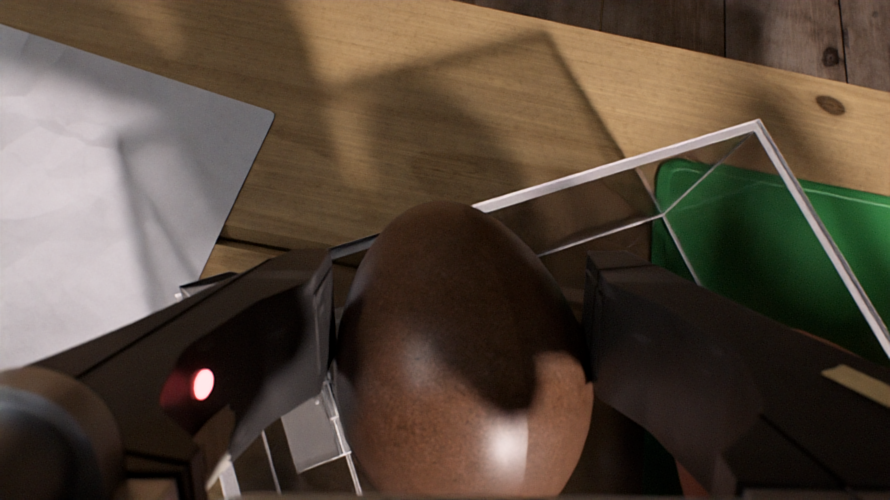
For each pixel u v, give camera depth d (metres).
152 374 0.083
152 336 0.094
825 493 0.061
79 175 0.261
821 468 0.064
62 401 0.057
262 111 0.281
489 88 0.300
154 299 0.246
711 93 0.315
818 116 0.318
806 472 0.063
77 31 0.285
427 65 0.301
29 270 0.245
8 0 0.286
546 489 0.122
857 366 0.085
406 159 0.282
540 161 0.290
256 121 0.279
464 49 0.307
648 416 0.113
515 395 0.115
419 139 0.286
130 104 0.275
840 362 0.086
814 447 0.067
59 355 0.088
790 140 0.310
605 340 0.120
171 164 0.267
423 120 0.290
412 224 0.139
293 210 0.267
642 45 0.321
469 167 0.284
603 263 0.128
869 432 0.070
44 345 0.236
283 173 0.272
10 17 0.283
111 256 0.250
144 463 0.065
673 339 0.104
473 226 0.136
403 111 0.290
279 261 0.129
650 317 0.109
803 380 0.081
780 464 0.065
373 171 0.278
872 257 0.290
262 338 0.111
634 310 0.112
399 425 0.116
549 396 0.118
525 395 0.115
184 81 0.282
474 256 0.128
